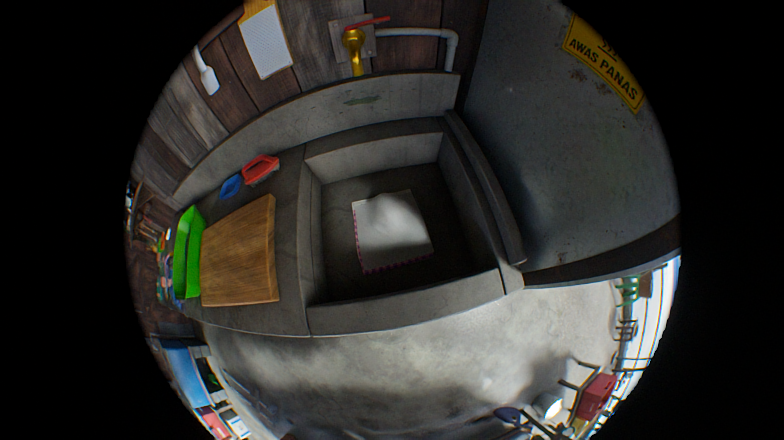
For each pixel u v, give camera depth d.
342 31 0.161
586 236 0.164
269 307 0.295
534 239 0.301
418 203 0.521
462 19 0.164
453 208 0.517
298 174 0.403
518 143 0.277
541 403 0.593
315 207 0.479
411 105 0.410
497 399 0.779
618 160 0.075
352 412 0.780
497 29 0.135
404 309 0.302
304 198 0.412
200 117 0.161
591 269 0.151
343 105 0.362
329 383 0.869
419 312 0.300
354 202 0.526
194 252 0.284
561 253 0.225
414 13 0.157
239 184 0.403
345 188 0.544
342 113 0.386
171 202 0.286
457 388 0.857
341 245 0.485
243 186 0.404
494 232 0.346
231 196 0.396
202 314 0.260
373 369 0.926
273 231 0.345
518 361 0.887
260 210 0.336
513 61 0.170
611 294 0.929
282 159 0.426
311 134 0.419
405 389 0.871
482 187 0.373
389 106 0.402
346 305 0.304
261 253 0.303
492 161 0.393
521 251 0.296
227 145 0.296
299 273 0.326
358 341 0.993
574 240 0.191
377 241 0.483
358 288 0.447
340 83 0.300
